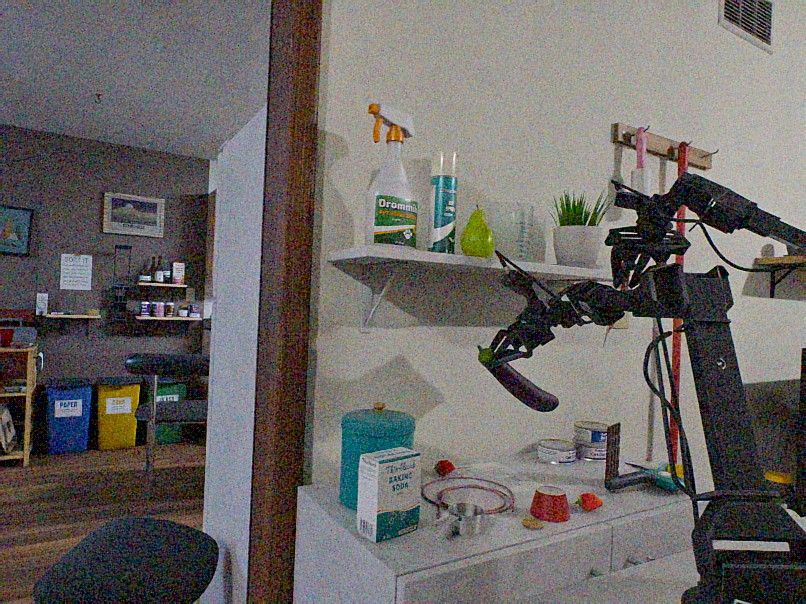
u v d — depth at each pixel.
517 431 1.290
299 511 0.962
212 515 1.617
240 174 1.469
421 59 1.123
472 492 0.982
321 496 0.930
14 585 2.144
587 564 0.829
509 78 1.251
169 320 4.605
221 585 1.490
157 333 4.558
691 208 0.839
